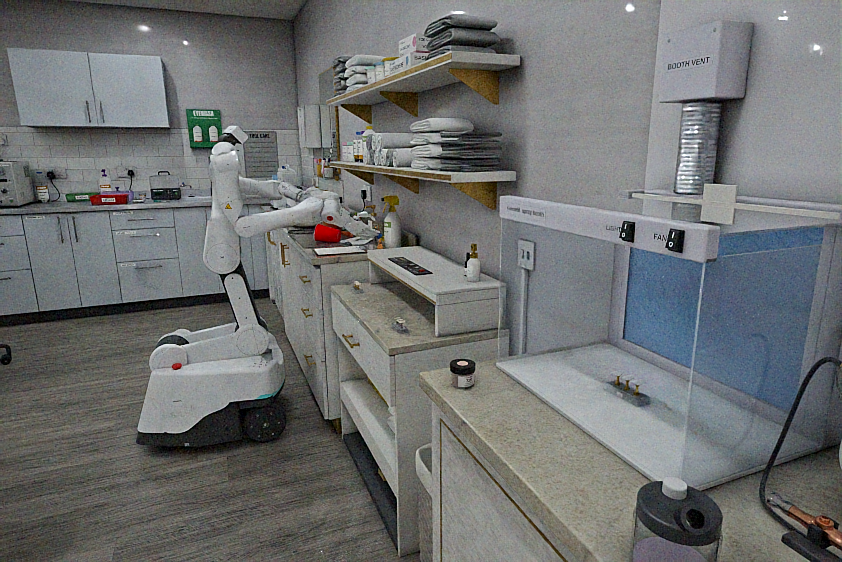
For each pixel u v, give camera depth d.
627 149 1.199
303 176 5.140
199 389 2.292
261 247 4.634
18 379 3.131
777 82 0.856
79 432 2.537
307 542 1.816
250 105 4.907
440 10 2.018
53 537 1.854
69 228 4.053
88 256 4.140
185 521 1.924
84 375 3.177
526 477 0.689
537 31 1.468
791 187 0.851
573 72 1.344
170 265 4.381
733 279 0.854
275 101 4.983
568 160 1.396
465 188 1.674
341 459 2.297
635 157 1.179
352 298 2.093
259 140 4.991
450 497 0.992
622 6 1.173
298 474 2.194
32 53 3.990
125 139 4.574
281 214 2.234
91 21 4.319
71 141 4.429
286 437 2.476
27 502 2.039
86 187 4.538
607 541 0.577
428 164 1.767
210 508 1.992
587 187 1.336
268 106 4.968
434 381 0.973
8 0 4.096
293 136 5.104
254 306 2.475
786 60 0.840
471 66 1.541
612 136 1.239
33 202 4.367
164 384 2.298
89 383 3.068
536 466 0.713
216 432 2.316
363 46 2.966
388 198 2.455
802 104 0.824
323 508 1.986
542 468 0.708
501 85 1.666
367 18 2.851
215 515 1.954
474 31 1.531
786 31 0.836
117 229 4.178
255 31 4.795
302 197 2.957
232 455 2.334
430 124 1.701
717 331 0.891
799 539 0.456
